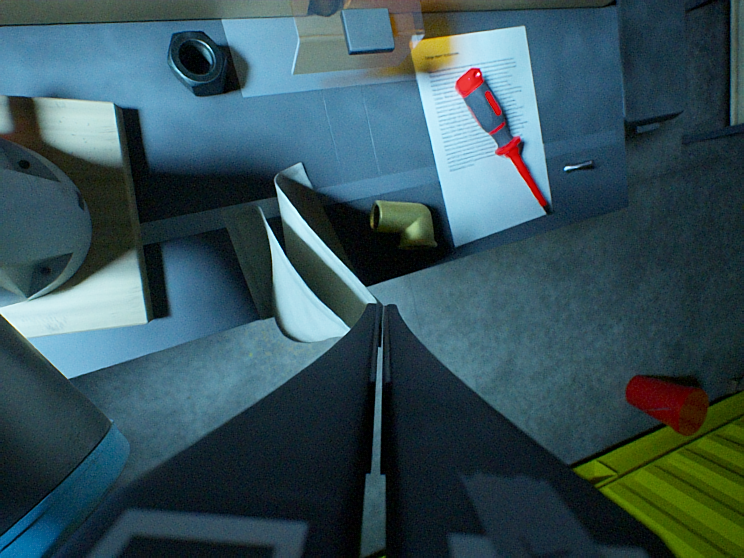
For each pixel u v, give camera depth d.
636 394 1.935
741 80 1.663
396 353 0.070
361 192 0.356
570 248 1.701
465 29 0.375
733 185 2.136
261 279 0.330
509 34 0.395
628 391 1.981
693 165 1.969
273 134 0.319
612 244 1.806
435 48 0.365
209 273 0.314
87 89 0.267
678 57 0.945
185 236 0.303
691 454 1.776
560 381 1.793
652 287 1.972
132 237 0.275
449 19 0.367
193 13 0.277
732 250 2.221
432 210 0.388
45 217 0.219
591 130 0.460
